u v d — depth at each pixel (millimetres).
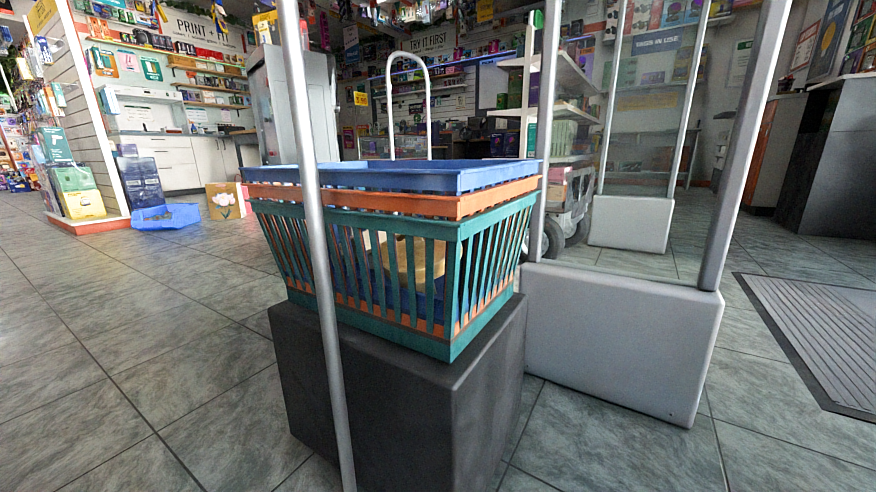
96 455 637
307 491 559
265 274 1577
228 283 1477
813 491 539
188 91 4981
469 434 439
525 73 2157
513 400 623
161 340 1031
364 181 381
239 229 2548
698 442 632
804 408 706
